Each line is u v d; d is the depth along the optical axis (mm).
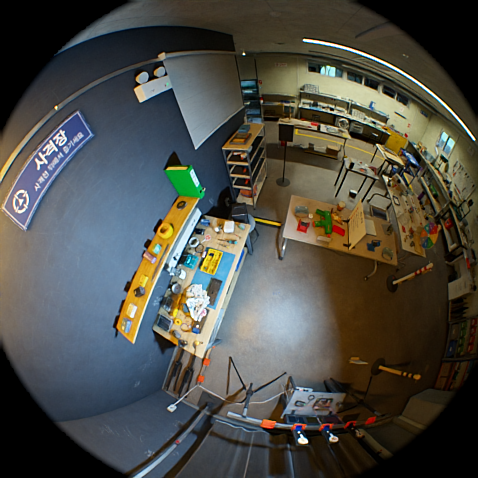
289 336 1675
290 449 422
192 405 1228
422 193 1140
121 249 837
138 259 1005
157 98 666
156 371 1265
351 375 1194
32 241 221
